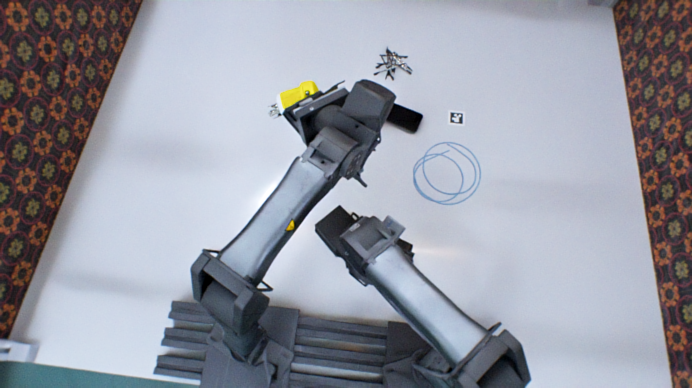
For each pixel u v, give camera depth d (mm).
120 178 1092
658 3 1125
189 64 1232
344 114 593
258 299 525
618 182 1115
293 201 536
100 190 1078
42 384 1599
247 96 1194
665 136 1042
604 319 981
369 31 1291
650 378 935
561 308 989
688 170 956
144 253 1019
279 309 931
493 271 1019
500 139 1157
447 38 1286
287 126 1159
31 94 925
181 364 891
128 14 1252
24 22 884
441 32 1295
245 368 885
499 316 979
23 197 937
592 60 1266
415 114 1160
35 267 998
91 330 951
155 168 1104
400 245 818
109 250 1020
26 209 950
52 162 1013
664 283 988
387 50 1231
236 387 871
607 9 1344
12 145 891
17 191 918
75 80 1059
